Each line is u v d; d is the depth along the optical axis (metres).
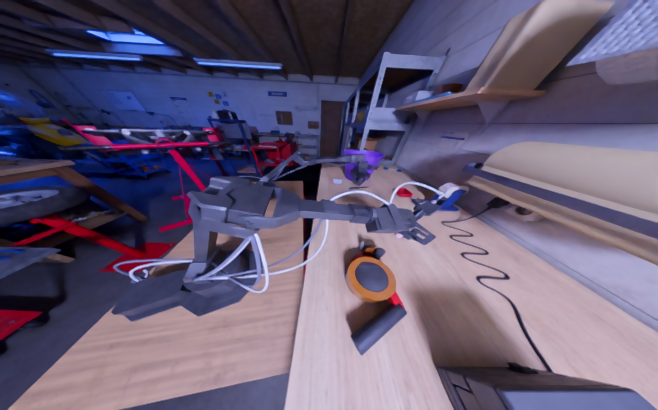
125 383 0.234
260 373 0.249
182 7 1.419
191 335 0.289
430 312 0.283
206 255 0.263
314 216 0.217
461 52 0.727
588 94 0.362
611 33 0.208
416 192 0.810
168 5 1.317
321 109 3.786
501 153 0.404
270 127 4.061
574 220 0.280
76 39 2.104
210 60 2.345
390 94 1.550
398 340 0.244
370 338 0.220
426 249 0.431
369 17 1.427
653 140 0.287
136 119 3.935
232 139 3.597
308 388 0.196
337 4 1.291
